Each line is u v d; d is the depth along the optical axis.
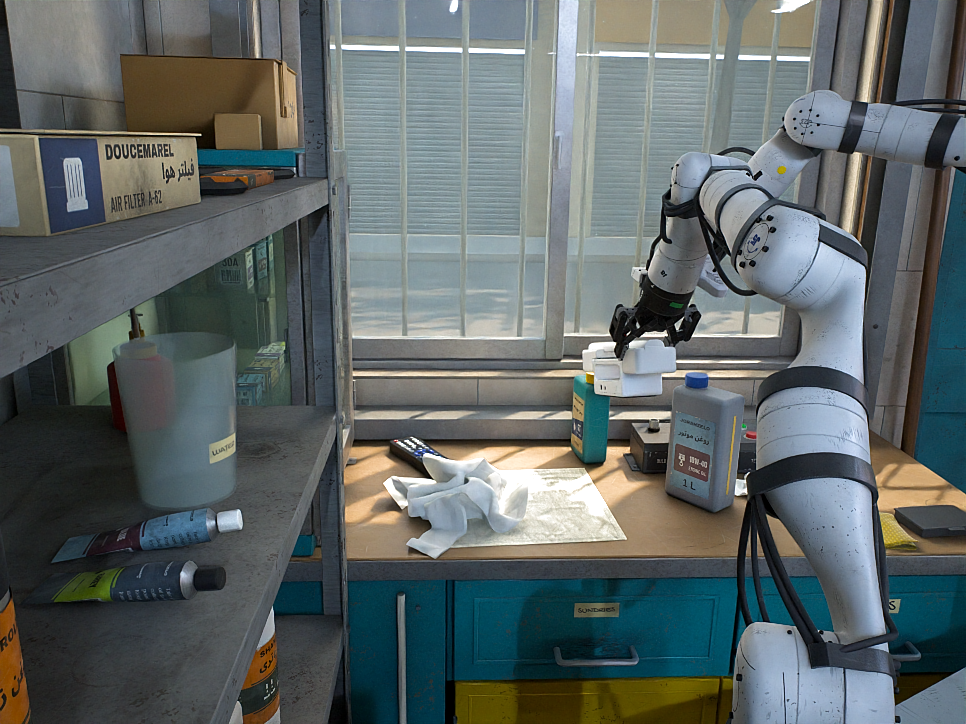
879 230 1.569
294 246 1.062
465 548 1.216
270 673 0.891
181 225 0.433
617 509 1.356
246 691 0.870
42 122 1.111
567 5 1.578
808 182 1.731
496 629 1.244
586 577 1.207
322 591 1.206
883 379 1.750
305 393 1.118
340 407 1.070
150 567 0.610
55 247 0.339
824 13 1.641
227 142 1.028
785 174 1.168
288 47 1.572
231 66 1.086
